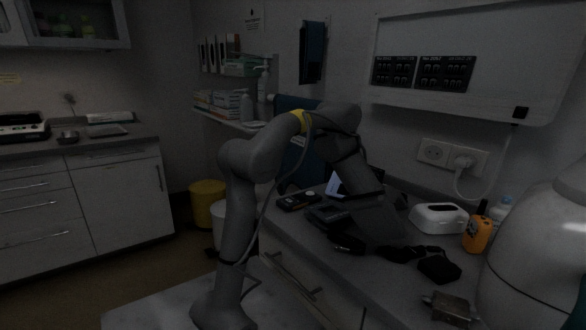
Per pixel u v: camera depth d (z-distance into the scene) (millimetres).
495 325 261
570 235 205
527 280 225
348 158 548
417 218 708
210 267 1666
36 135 1388
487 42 612
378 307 492
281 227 710
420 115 818
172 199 2376
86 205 1488
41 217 1393
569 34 513
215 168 2291
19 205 1325
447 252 624
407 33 745
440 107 712
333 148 543
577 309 175
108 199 1538
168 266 1669
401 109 861
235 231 421
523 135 639
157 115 2066
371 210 547
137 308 618
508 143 665
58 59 1648
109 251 1649
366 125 980
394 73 796
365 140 1000
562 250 206
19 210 1332
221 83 1821
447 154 774
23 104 1635
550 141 604
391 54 794
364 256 608
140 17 1793
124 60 1829
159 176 1610
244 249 436
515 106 591
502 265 243
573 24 506
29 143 1367
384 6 827
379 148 960
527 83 575
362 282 537
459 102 674
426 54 719
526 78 575
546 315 221
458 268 544
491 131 686
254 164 372
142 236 1730
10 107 1609
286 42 1214
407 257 597
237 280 449
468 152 731
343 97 1033
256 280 444
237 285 453
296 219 747
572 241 202
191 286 681
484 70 629
